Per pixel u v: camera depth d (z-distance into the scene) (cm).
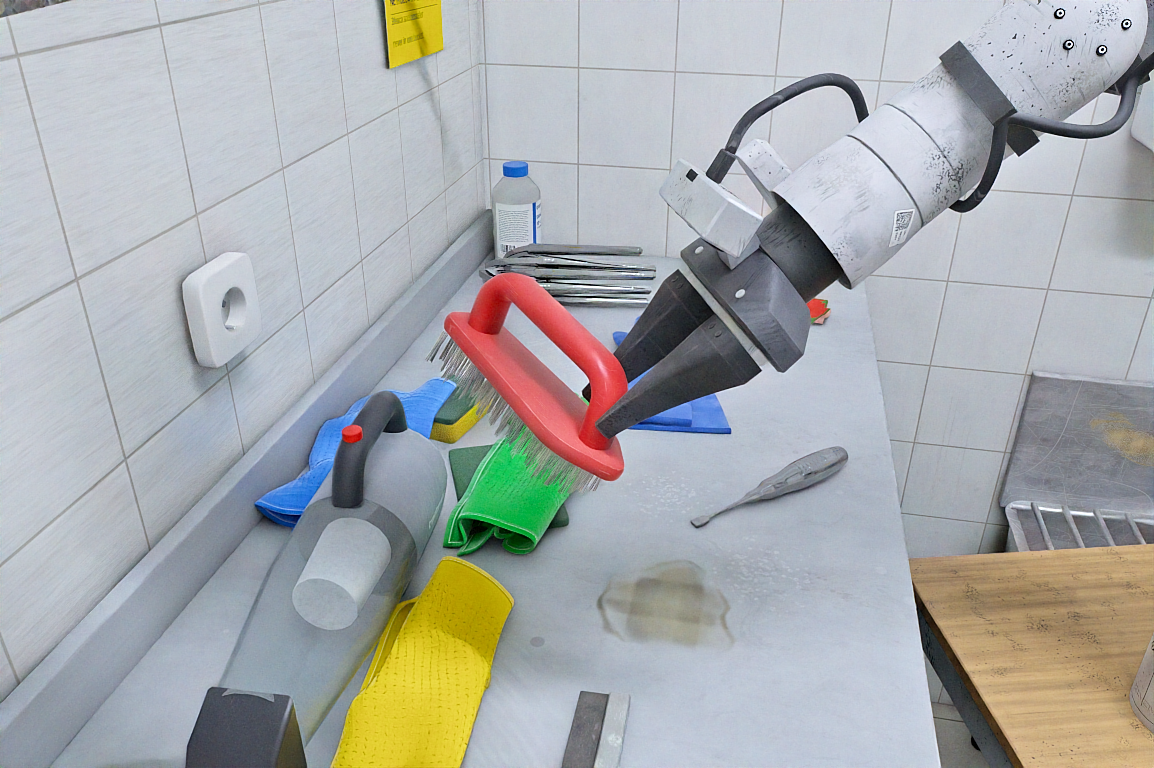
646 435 102.5
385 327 113.2
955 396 155.1
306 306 98.2
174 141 73.6
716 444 100.9
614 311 132.5
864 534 86.9
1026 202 138.4
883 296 149.7
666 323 57.1
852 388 112.5
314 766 63.5
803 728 66.7
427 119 126.5
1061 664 86.0
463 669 66.9
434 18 122.7
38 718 61.7
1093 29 46.5
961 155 49.8
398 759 61.2
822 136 140.0
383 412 77.6
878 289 149.3
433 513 79.8
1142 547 101.6
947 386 154.6
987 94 48.1
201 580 79.3
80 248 64.7
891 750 65.0
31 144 59.4
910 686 70.3
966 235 142.4
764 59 136.6
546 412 56.5
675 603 78.3
